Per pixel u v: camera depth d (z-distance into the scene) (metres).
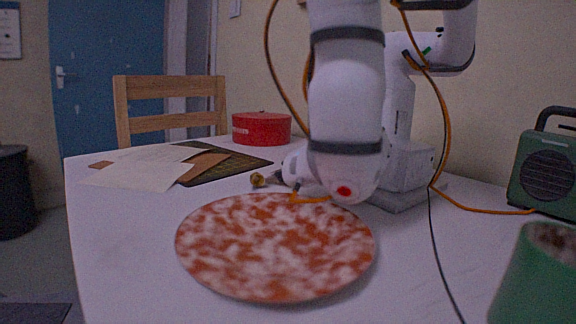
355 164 0.280
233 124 0.843
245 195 0.404
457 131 0.610
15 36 1.315
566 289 0.119
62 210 1.715
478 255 0.284
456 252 0.294
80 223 0.314
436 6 0.265
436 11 0.583
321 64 0.280
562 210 0.346
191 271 0.226
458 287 0.233
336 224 0.337
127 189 0.442
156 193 0.436
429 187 0.469
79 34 1.448
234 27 1.193
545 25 0.418
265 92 1.108
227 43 1.252
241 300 0.221
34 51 1.439
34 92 1.506
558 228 0.170
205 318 0.197
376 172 0.291
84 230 0.299
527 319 0.139
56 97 1.453
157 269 0.250
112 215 0.346
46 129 1.622
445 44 0.351
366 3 0.233
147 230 0.320
